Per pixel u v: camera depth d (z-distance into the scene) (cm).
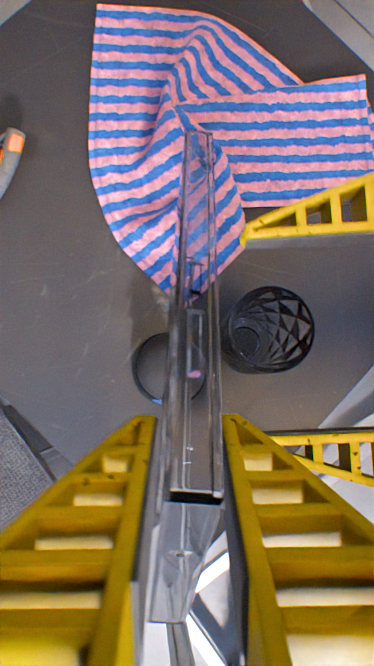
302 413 58.7
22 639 6.1
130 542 7.6
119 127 59.9
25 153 59.1
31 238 58.1
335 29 177.9
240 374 58.5
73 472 9.8
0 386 56.0
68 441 56.0
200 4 63.1
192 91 61.0
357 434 16.5
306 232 17.4
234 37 62.5
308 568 7.2
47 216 58.5
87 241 58.6
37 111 59.7
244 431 11.9
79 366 57.0
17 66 60.1
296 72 63.2
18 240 57.9
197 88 61.2
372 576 7.3
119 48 61.1
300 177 60.0
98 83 60.3
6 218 58.1
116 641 5.8
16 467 96.3
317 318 60.0
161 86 60.9
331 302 60.4
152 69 61.1
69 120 60.0
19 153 56.8
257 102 60.4
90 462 10.2
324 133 61.3
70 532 8.4
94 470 10.3
